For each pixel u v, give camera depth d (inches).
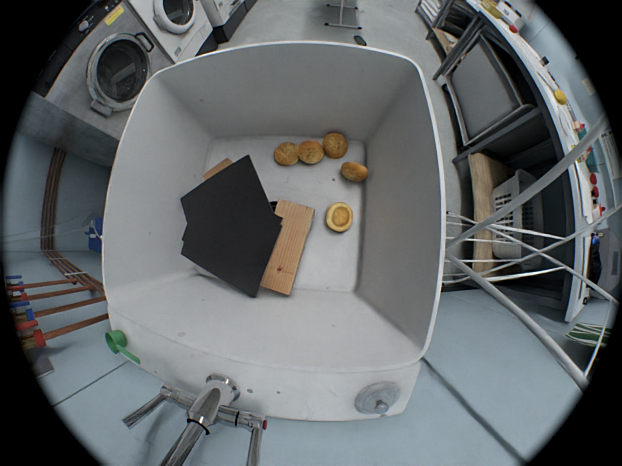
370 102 13.78
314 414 7.25
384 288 13.64
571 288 7.70
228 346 8.13
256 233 15.37
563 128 7.53
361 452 4.89
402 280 11.11
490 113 26.08
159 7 12.06
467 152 35.58
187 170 17.16
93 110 13.14
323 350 8.93
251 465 2.89
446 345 14.81
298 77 11.70
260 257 15.28
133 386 5.51
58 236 18.54
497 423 3.28
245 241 15.39
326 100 14.26
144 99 8.95
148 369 7.29
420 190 9.77
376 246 16.27
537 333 3.64
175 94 11.64
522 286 31.27
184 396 5.27
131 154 9.48
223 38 43.27
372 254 17.08
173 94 11.51
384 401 6.97
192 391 7.27
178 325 8.70
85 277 15.14
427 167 8.99
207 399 5.45
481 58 21.85
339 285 19.69
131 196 10.27
